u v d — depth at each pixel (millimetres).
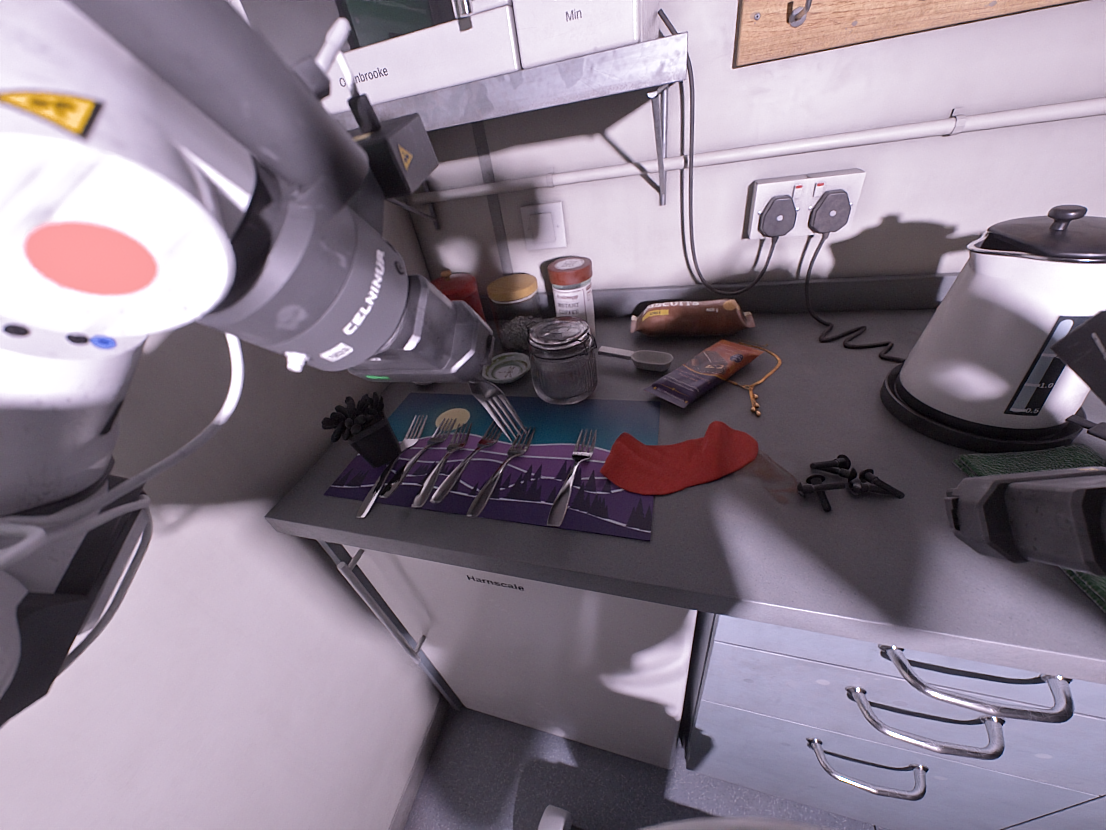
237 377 230
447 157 796
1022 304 396
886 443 497
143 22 113
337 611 738
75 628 219
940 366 470
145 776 468
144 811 468
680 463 523
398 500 553
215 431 230
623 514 476
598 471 536
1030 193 601
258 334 188
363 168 179
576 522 478
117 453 433
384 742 880
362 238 203
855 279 719
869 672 461
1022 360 412
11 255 105
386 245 227
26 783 378
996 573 362
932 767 561
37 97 98
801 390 600
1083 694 384
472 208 845
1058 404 422
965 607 346
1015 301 399
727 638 498
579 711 842
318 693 703
